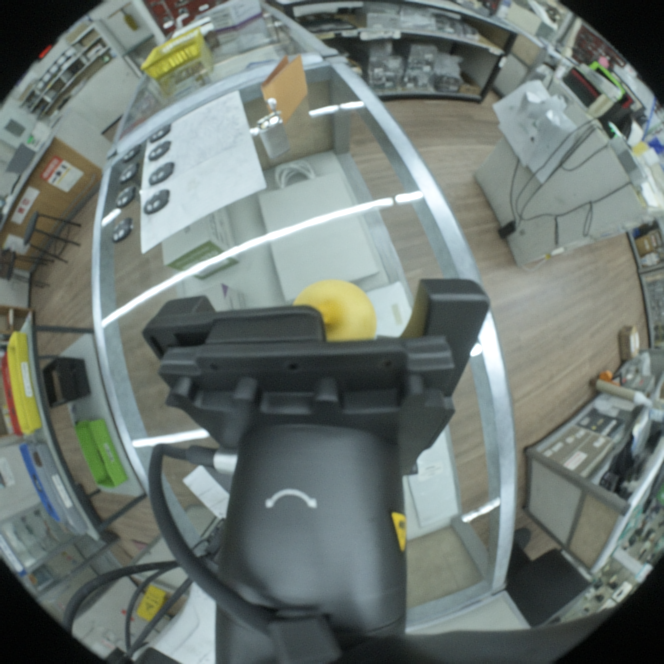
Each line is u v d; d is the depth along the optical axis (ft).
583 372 3.558
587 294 3.610
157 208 0.903
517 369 3.689
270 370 0.180
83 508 1.758
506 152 2.671
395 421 0.193
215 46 2.208
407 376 0.177
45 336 4.382
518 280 3.743
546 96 1.145
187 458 0.259
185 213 0.922
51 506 1.401
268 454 0.188
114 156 1.034
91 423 3.010
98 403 3.455
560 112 1.127
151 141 0.942
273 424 0.205
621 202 1.041
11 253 2.334
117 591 2.616
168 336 0.215
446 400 0.302
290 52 2.526
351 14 1.939
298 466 0.174
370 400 0.189
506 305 3.745
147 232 0.932
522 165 2.501
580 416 3.272
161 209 0.922
